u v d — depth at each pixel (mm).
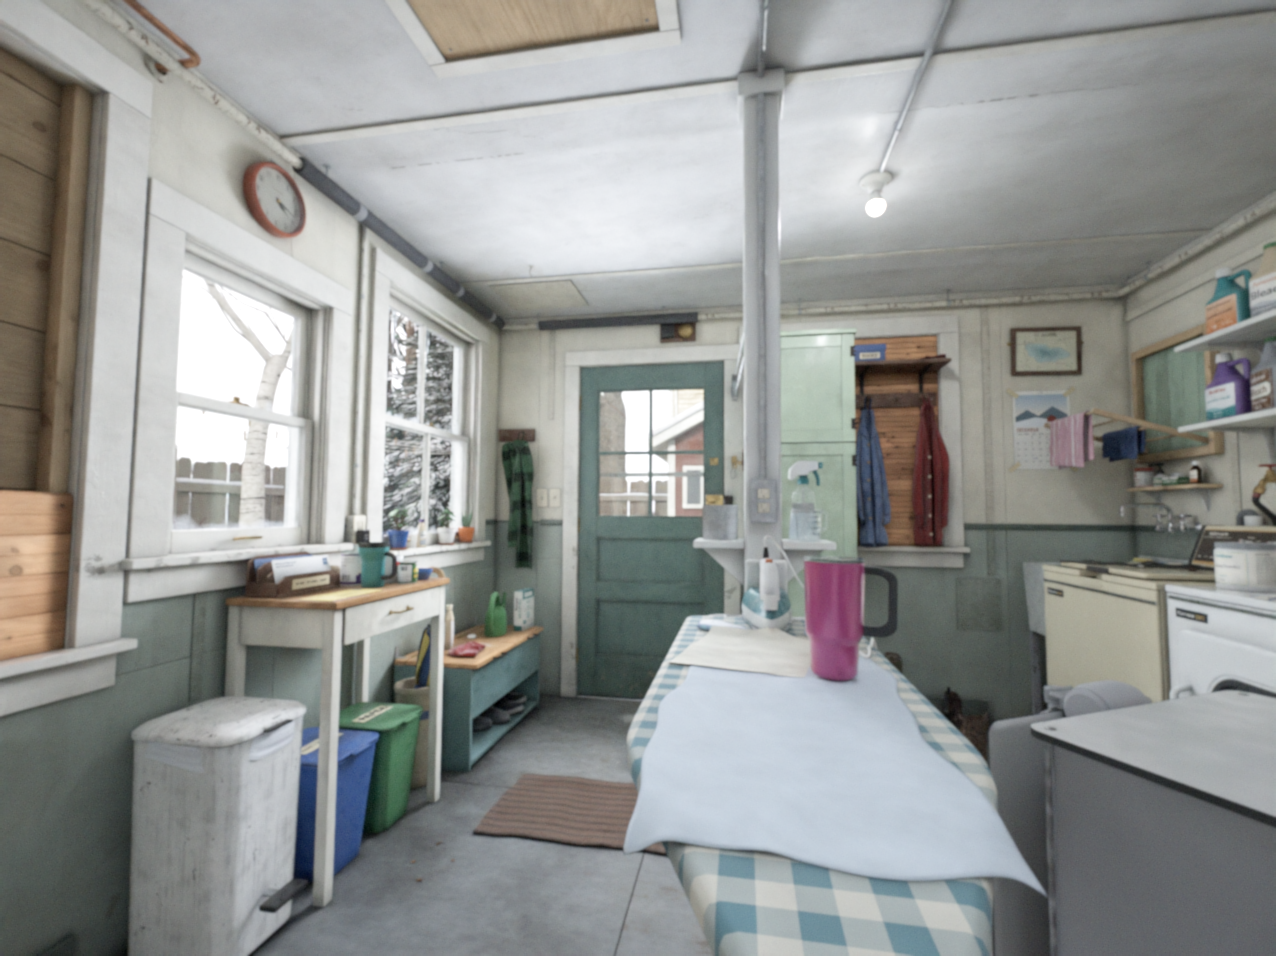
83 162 1381
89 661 1357
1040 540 3078
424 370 2976
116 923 1430
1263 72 1604
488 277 3039
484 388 3446
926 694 3135
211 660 1688
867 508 3024
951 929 336
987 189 2188
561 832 1987
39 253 1328
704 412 3452
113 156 1411
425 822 2060
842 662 823
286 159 1884
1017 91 1682
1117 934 597
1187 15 1423
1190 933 540
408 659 2569
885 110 1765
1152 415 2863
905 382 3249
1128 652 1923
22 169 1298
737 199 2269
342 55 1566
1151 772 556
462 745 2468
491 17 1437
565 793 2264
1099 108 1750
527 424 3646
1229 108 1746
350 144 1946
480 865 1811
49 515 1296
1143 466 2939
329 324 2173
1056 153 1968
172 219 1555
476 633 3119
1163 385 2788
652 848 1893
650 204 2310
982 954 323
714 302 3376
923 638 3155
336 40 1517
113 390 1409
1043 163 2024
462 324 3174
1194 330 2554
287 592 1750
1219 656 1533
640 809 474
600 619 3507
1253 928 500
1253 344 2244
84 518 1345
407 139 1918
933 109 1759
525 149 1966
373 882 1724
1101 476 3044
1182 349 2357
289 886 1466
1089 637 2139
